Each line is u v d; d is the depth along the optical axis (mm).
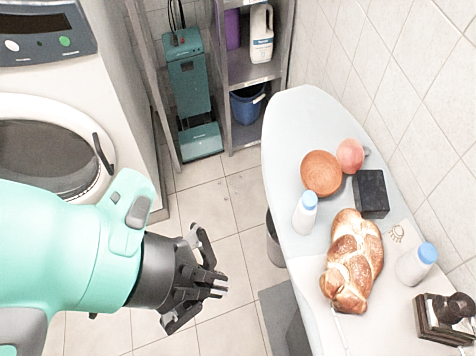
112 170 1237
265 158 914
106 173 1304
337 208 842
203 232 413
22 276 254
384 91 923
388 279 757
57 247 270
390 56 869
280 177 885
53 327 1572
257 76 1635
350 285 701
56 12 856
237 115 1988
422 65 761
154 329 1563
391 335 702
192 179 1948
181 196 1895
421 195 854
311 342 704
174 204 1871
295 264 772
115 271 307
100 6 1136
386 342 696
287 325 1525
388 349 690
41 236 260
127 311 1601
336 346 692
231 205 1869
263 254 1734
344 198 855
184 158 1956
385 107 933
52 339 1548
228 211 1851
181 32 1618
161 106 1549
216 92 2180
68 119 1062
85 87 1046
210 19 1788
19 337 257
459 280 787
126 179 340
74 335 1553
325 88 1301
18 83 976
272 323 1528
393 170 955
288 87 1754
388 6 838
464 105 675
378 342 696
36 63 934
